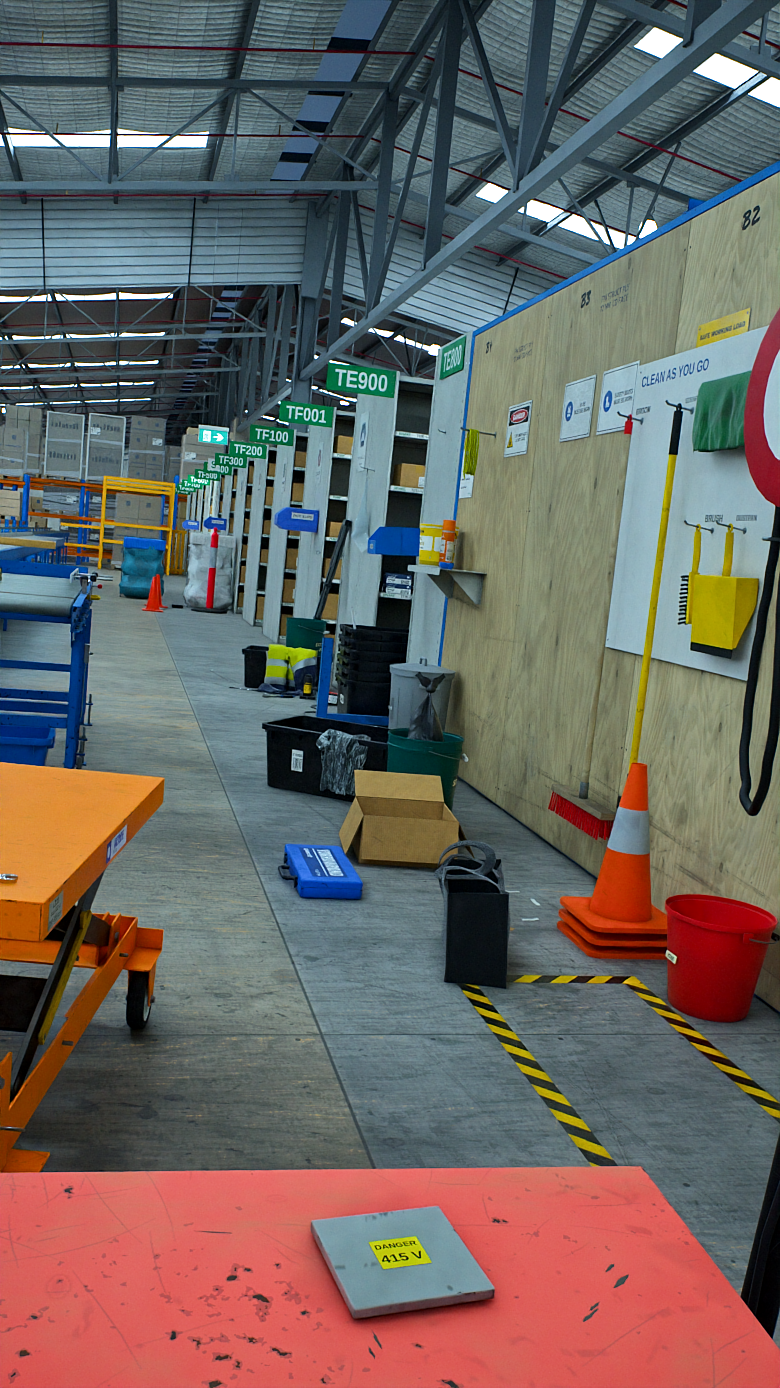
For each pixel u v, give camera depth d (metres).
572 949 3.222
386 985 2.815
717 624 3.137
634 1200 0.770
